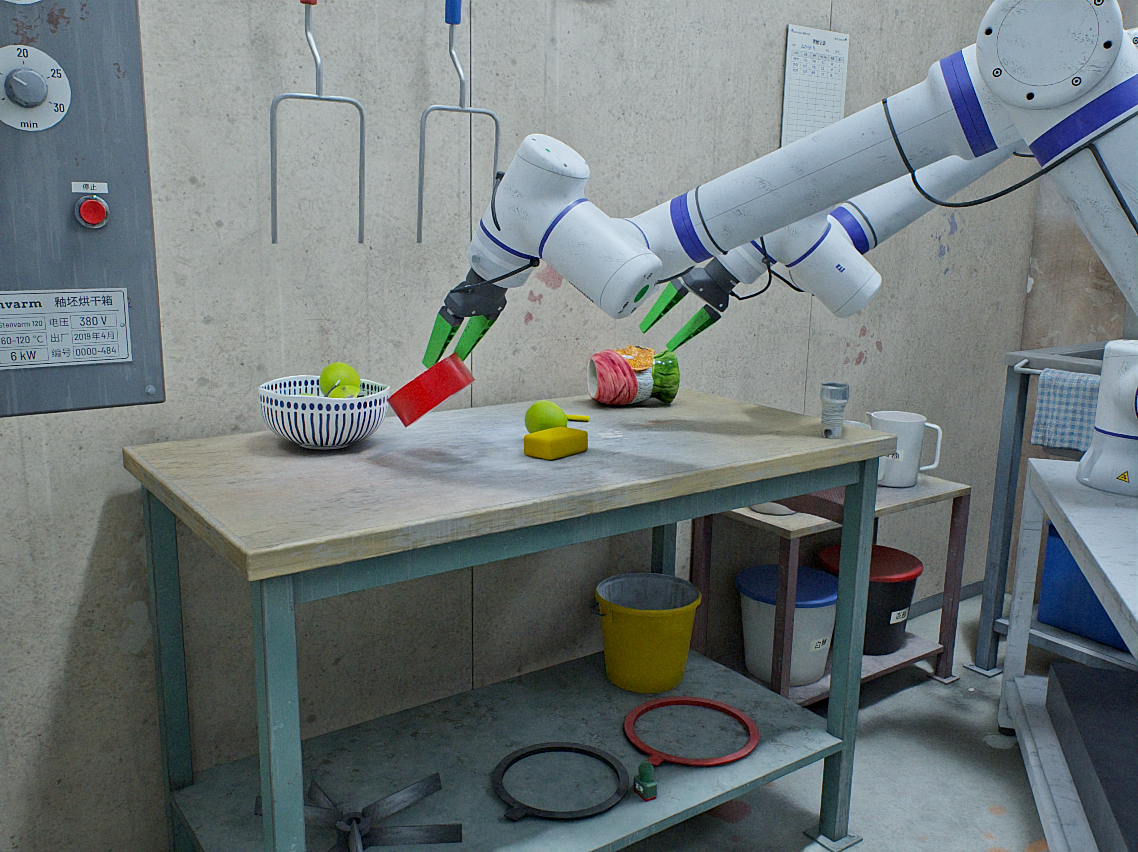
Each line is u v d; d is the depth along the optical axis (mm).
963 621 2986
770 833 1945
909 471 2464
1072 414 2291
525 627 2148
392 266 1816
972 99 1175
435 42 1786
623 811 1631
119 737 1683
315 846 1528
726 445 1653
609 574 2262
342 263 1760
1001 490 2555
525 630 2150
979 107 1175
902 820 1994
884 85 2503
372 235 1783
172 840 1687
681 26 2100
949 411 2925
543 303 2023
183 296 1614
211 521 1211
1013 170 2893
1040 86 1004
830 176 1279
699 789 1698
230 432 1698
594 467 1496
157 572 1586
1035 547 2226
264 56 1619
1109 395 1960
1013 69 1012
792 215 1330
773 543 2573
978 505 3108
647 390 1947
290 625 1169
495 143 1797
